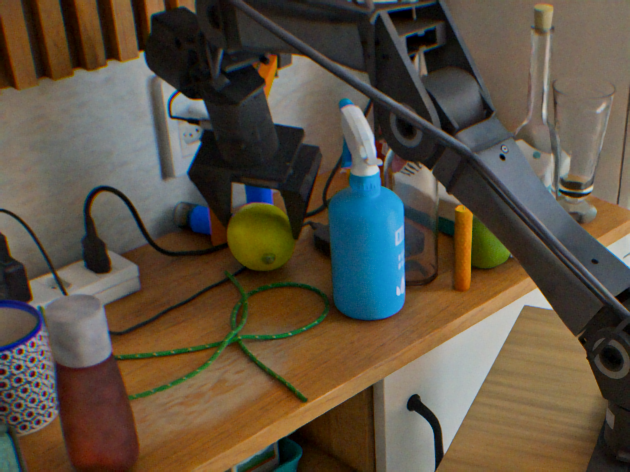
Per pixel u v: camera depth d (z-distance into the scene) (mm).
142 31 1220
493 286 1298
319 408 1112
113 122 1253
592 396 1086
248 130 1142
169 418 1067
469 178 951
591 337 933
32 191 1210
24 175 1195
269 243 1248
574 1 1443
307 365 1150
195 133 1342
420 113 935
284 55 1202
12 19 1089
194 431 1053
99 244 1199
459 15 1573
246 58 1105
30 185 1205
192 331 1190
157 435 1045
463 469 987
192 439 1043
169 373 1126
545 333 1174
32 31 1124
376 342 1191
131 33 1196
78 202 1260
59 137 1208
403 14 986
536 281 958
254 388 1112
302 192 1202
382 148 1486
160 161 1324
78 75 1196
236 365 1143
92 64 1175
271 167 1187
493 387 1090
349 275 1187
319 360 1158
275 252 1254
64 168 1228
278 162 1190
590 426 1047
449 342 1265
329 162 1544
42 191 1219
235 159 1176
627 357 919
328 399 1117
